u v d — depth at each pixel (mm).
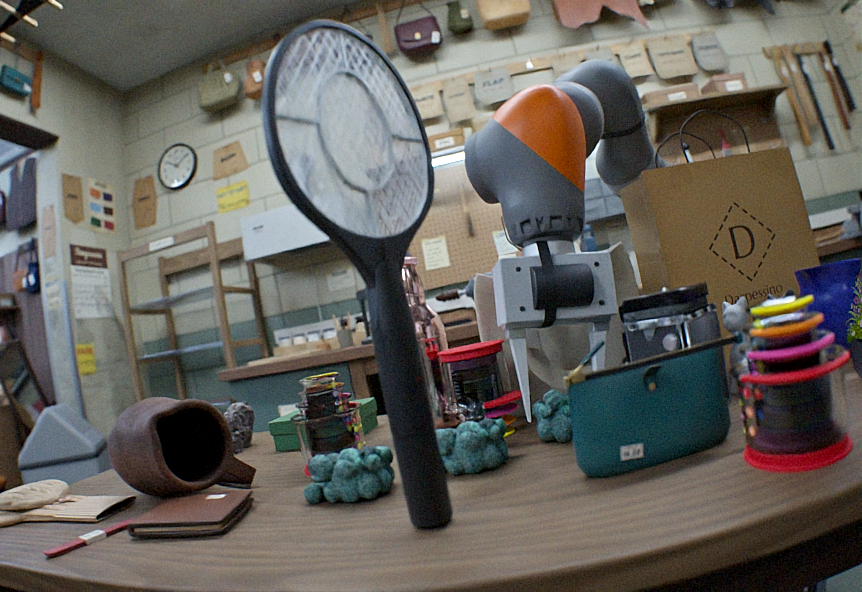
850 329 465
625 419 376
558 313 542
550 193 546
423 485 352
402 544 336
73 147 2411
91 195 2522
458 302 2439
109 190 2692
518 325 561
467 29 2474
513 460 488
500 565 276
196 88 2821
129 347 2320
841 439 269
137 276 2811
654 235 686
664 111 2229
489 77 2470
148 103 2884
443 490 359
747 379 300
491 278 686
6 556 347
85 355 2269
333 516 419
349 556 328
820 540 276
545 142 546
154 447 462
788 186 622
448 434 482
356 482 444
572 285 526
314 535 378
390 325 363
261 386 2004
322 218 346
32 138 2174
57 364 2200
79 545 378
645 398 380
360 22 2658
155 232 2806
